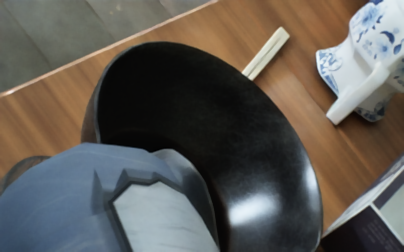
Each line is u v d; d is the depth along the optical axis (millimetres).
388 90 955
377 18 929
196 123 786
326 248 851
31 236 76
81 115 775
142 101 763
